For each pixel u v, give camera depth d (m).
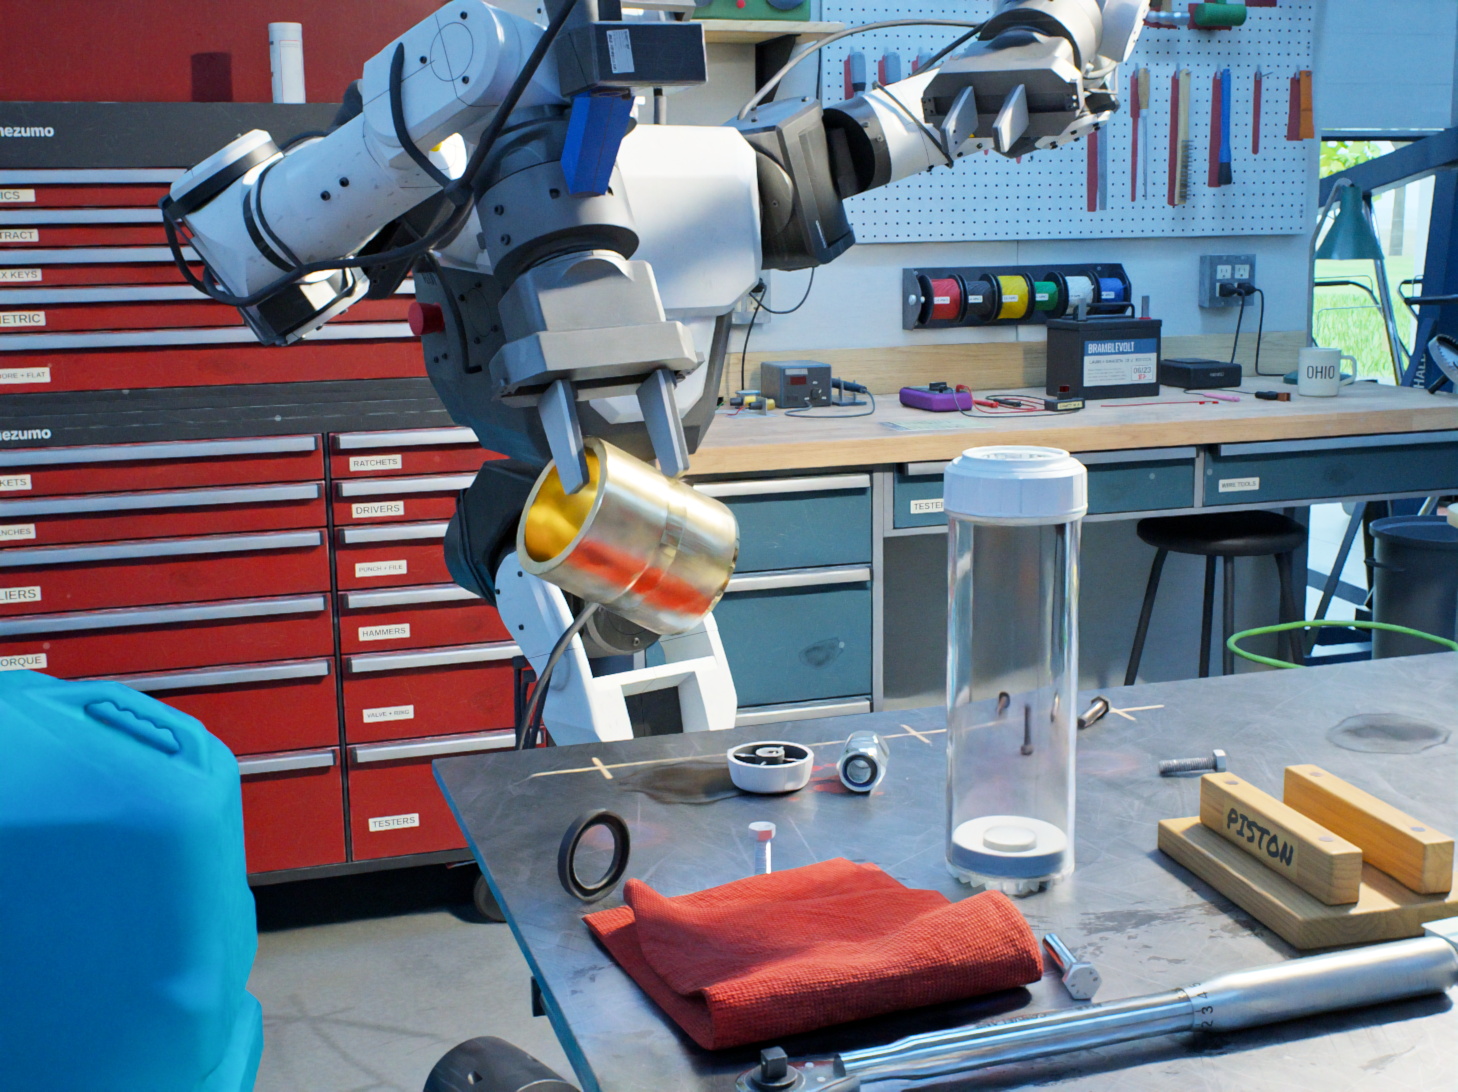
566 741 1.635
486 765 1.259
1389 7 7.638
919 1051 0.779
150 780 2.373
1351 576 5.465
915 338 3.801
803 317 3.716
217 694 2.992
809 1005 0.823
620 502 0.962
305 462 2.972
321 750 3.061
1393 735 1.295
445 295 1.609
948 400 3.414
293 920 3.300
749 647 3.085
